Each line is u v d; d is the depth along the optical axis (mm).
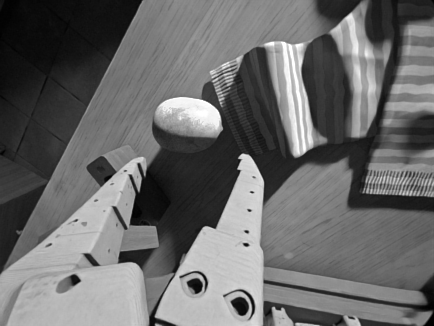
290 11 131
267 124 154
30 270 51
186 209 194
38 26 970
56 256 55
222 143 167
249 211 73
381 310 168
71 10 926
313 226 181
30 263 53
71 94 1064
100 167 150
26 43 1006
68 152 190
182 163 178
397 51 127
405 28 122
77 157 191
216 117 127
